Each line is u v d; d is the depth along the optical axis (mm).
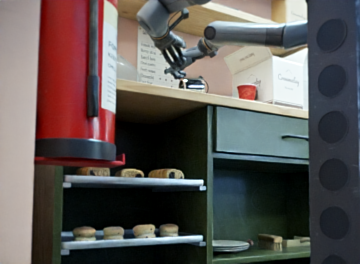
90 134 674
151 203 1602
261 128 1371
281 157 1464
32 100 473
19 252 456
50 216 1056
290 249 1556
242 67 1649
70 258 1426
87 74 676
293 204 1938
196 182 1257
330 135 713
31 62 475
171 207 1486
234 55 1641
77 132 663
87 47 679
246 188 1855
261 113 1374
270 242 1542
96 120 683
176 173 1260
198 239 1249
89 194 1474
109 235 1187
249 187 1864
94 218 1479
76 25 673
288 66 1542
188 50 1327
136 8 1517
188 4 964
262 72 1548
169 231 1280
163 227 1283
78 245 1057
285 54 1980
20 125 465
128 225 1546
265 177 1918
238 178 1834
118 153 1542
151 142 1617
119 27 1587
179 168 1441
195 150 1341
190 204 1357
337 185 698
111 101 720
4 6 462
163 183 1197
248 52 1576
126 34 1601
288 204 1969
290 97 1539
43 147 659
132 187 1417
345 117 691
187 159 1389
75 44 671
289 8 1818
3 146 454
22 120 466
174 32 1717
